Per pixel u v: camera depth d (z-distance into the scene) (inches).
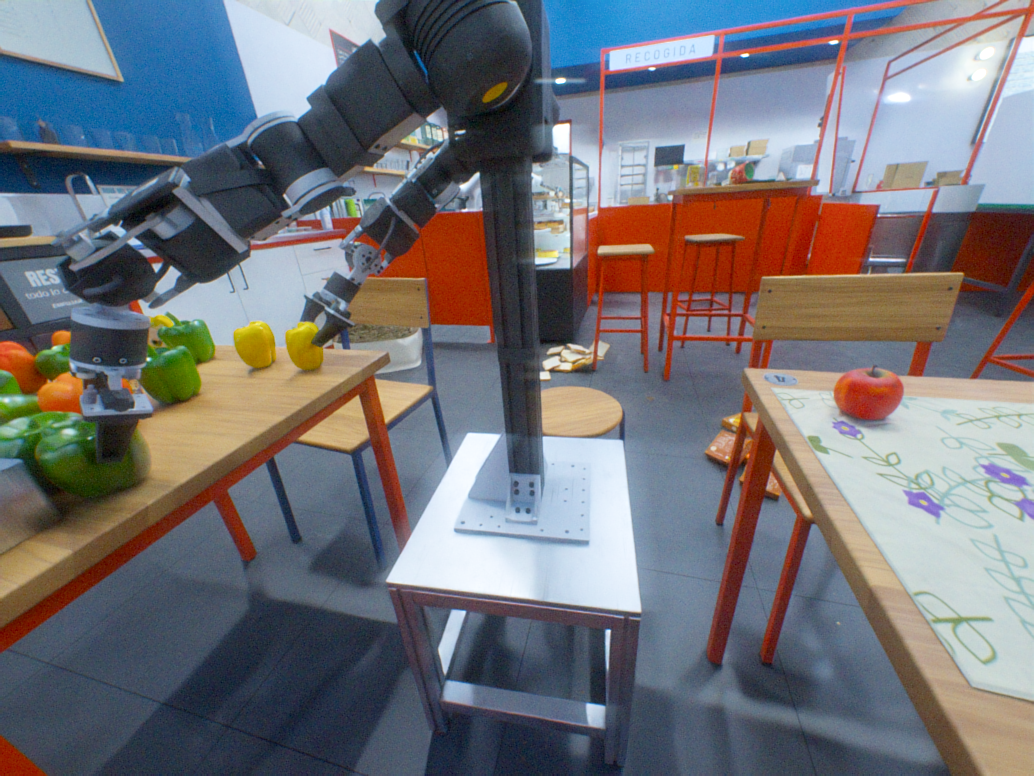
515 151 18.61
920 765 29.29
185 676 37.69
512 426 27.68
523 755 30.88
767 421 21.15
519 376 25.48
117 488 17.60
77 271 14.61
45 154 69.92
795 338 38.64
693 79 202.11
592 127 221.87
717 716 32.51
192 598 45.41
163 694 36.38
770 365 96.59
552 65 173.63
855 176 202.02
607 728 27.53
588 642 38.40
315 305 31.63
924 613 10.79
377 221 28.67
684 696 33.90
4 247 55.83
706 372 94.83
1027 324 113.11
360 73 13.94
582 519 28.06
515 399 26.27
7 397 20.64
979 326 113.77
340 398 29.92
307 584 46.21
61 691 37.19
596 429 41.32
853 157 199.14
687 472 61.05
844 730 31.32
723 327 125.80
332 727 33.26
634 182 227.91
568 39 168.43
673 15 156.91
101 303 15.33
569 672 36.07
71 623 43.48
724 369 95.87
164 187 14.30
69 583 15.55
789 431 19.22
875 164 198.17
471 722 33.01
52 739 33.77
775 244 157.10
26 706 36.23
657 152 212.43
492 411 82.58
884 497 14.80
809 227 151.96
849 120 193.79
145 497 17.25
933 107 184.78
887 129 191.75
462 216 110.05
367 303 52.16
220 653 39.47
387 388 52.90
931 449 17.29
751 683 34.55
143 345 16.75
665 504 54.96
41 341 59.59
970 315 123.23
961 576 11.73
